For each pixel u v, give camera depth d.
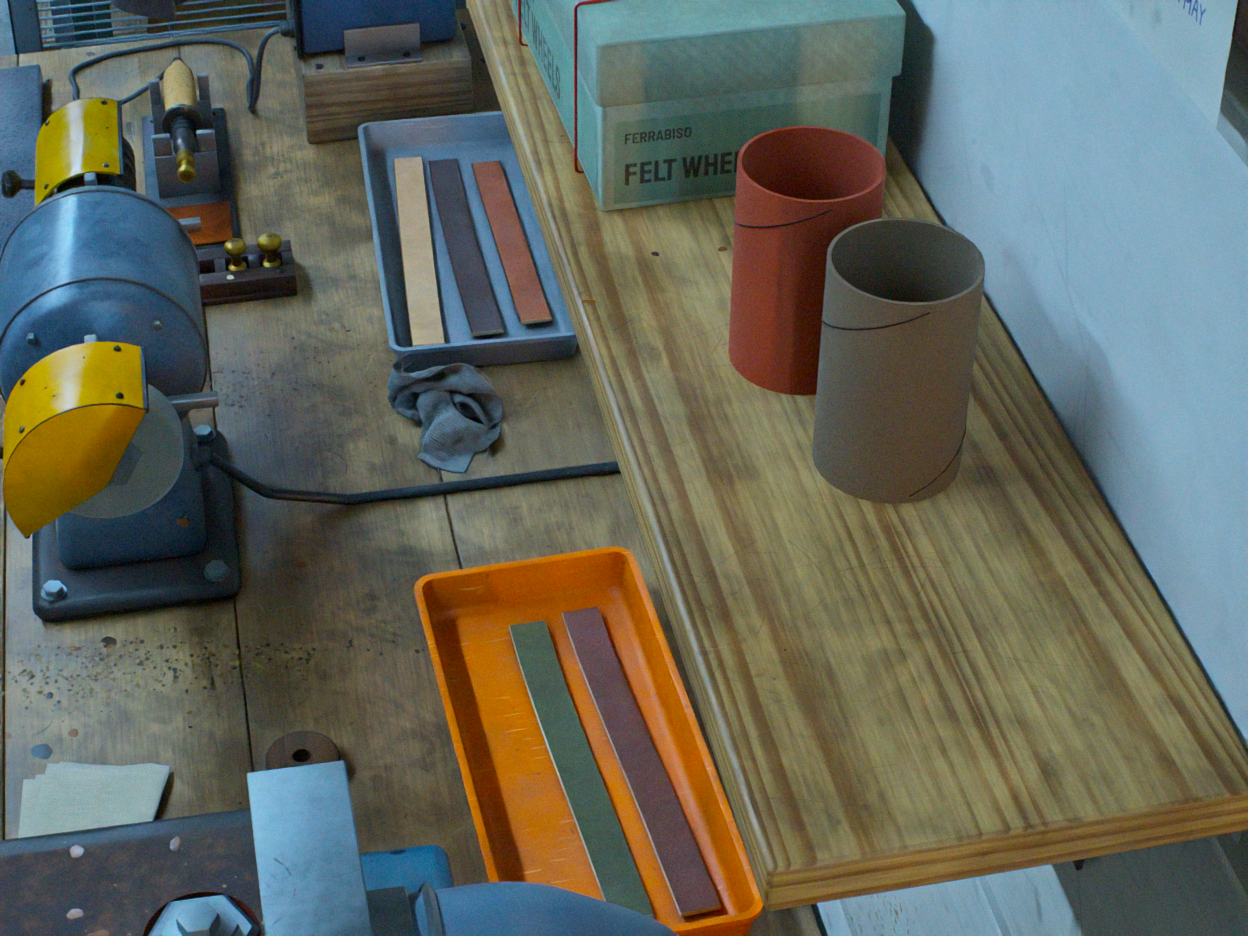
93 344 1.381
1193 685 0.744
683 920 1.352
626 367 0.881
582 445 1.718
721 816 1.380
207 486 1.646
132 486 1.412
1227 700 0.740
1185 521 0.758
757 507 0.814
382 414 1.746
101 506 1.416
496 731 1.475
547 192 0.982
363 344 1.818
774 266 0.834
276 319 1.845
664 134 0.951
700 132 0.955
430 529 1.638
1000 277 0.912
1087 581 0.785
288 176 2.022
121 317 1.428
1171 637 0.762
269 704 1.495
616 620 1.561
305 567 1.604
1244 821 0.715
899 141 1.022
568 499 1.667
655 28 0.926
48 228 1.484
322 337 1.825
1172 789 0.707
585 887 1.372
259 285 1.856
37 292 1.431
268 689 1.507
